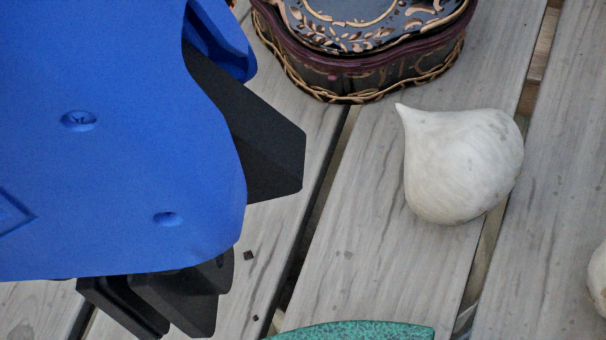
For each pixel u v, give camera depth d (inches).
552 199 20.53
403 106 19.83
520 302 19.62
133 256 9.05
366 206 20.56
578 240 20.14
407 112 19.76
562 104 21.46
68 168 7.83
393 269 19.97
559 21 22.37
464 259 20.02
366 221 20.42
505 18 22.42
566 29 22.26
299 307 19.68
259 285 19.89
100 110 7.30
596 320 19.43
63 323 19.65
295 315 19.61
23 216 8.49
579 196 20.54
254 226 20.43
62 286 19.98
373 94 21.38
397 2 20.24
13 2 6.57
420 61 21.03
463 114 19.31
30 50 6.77
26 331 19.60
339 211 20.53
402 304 19.66
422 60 21.01
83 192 8.13
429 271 19.93
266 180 9.66
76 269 9.36
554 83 21.69
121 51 7.32
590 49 22.03
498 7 22.55
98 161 7.76
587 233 20.20
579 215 20.37
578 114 21.35
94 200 8.23
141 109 7.56
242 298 19.78
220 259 11.95
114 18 7.25
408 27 20.14
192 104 8.13
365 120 21.41
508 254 20.05
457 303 19.65
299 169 9.66
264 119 9.38
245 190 9.01
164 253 8.98
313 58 20.17
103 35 7.16
